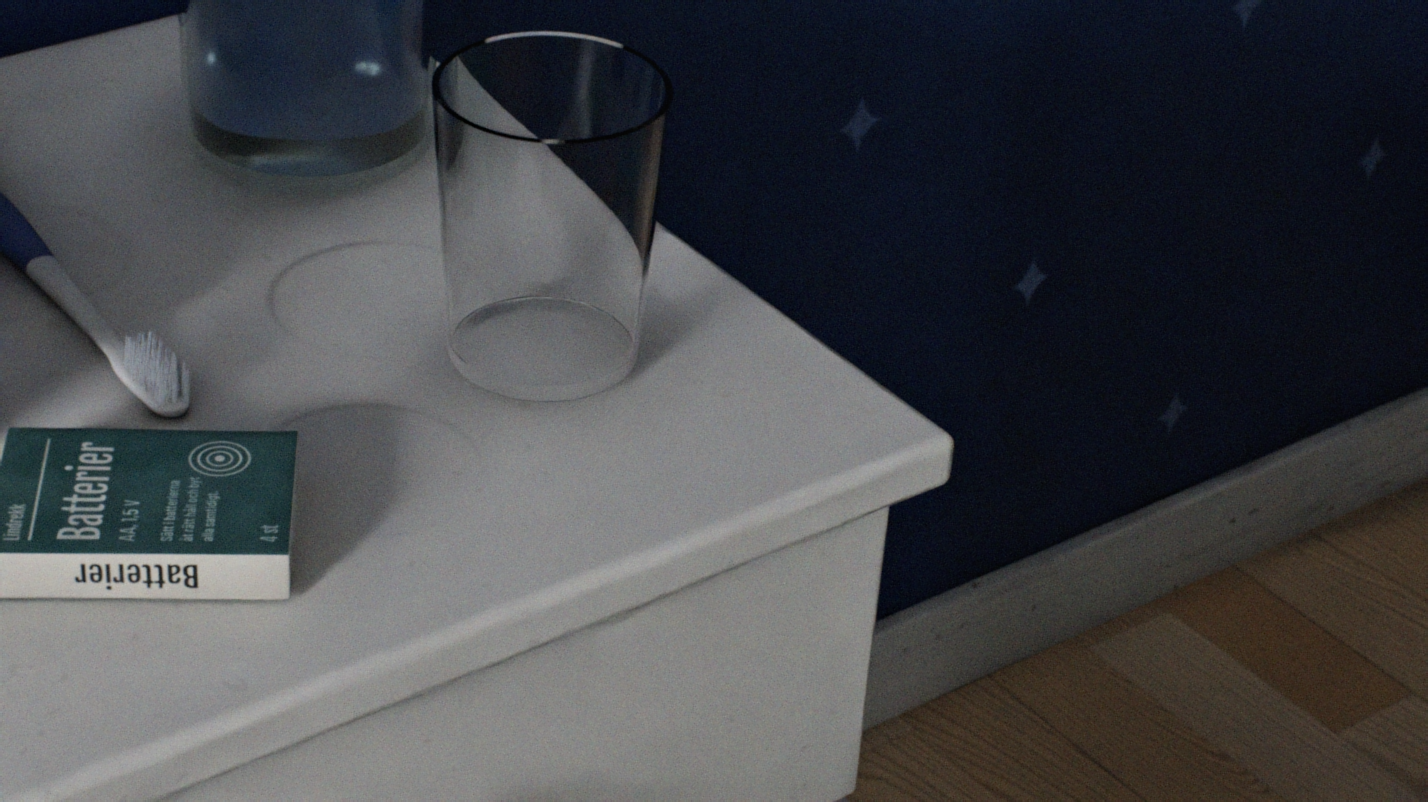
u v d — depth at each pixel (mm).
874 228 1470
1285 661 1737
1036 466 1655
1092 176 1557
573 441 901
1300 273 1721
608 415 914
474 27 1249
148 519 827
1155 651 1738
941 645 1664
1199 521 1764
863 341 1508
